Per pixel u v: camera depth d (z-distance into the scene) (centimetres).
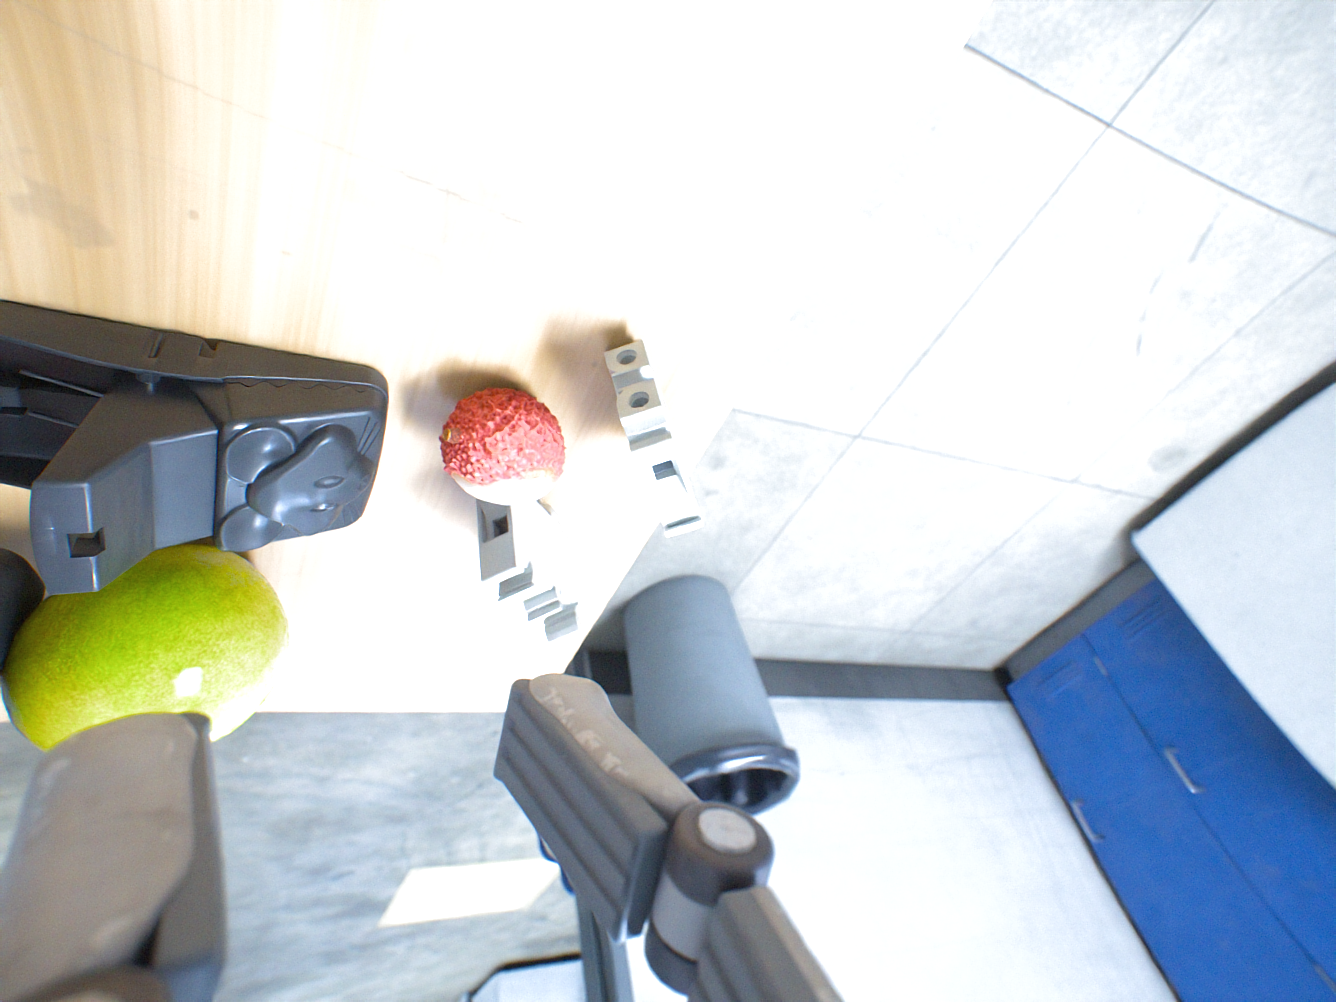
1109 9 94.4
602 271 21.5
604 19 17.0
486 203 19.4
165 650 21.5
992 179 108.0
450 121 17.8
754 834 8.9
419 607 30.9
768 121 19.5
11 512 23.2
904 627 204.0
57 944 6.2
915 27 18.6
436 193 18.9
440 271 20.4
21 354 19.5
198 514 20.7
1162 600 193.2
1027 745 221.0
